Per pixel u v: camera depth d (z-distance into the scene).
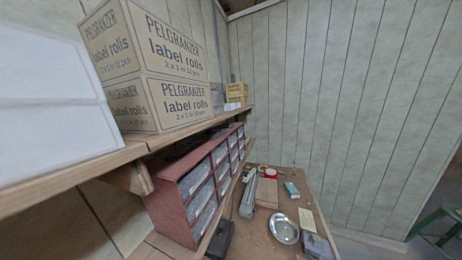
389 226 1.034
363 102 0.830
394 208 0.975
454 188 1.648
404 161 0.853
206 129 0.713
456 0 0.581
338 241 1.183
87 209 0.260
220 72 0.885
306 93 0.936
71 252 0.240
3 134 0.085
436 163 0.796
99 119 0.131
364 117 0.855
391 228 1.034
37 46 0.096
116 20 0.163
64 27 0.228
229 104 0.580
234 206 0.765
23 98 0.091
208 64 0.723
